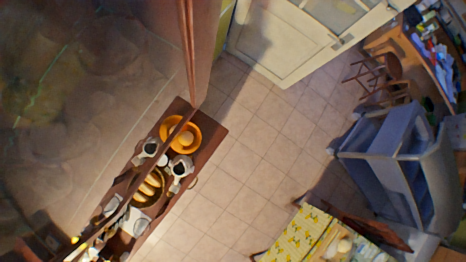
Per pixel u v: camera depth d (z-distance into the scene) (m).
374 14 0.619
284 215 1.790
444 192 0.607
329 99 1.938
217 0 0.167
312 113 1.918
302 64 1.387
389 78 1.912
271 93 1.943
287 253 1.209
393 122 1.195
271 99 1.935
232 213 1.799
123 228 0.969
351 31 0.813
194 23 0.162
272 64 1.677
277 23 1.180
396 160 0.939
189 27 0.167
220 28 1.351
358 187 1.660
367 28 0.716
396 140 1.025
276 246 1.386
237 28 1.509
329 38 0.975
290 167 1.851
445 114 1.923
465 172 1.009
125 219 0.960
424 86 1.459
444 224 0.605
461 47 1.155
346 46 0.926
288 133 1.893
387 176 1.127
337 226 1.037
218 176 1.845
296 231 1.314
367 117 1.693
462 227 0.822
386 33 1.469
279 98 1.937
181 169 1.004
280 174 1.844
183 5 0.131
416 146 1.093
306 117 1.913
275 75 1.801
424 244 0.872
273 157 1.865
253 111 1.920
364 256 1.008
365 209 1.775
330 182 1.827
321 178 1.834
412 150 1.118
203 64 0.298
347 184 1.820
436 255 0.909
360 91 1.953
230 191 1.826
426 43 1.104
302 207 1.466
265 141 1.884
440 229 0.632
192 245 1.757
